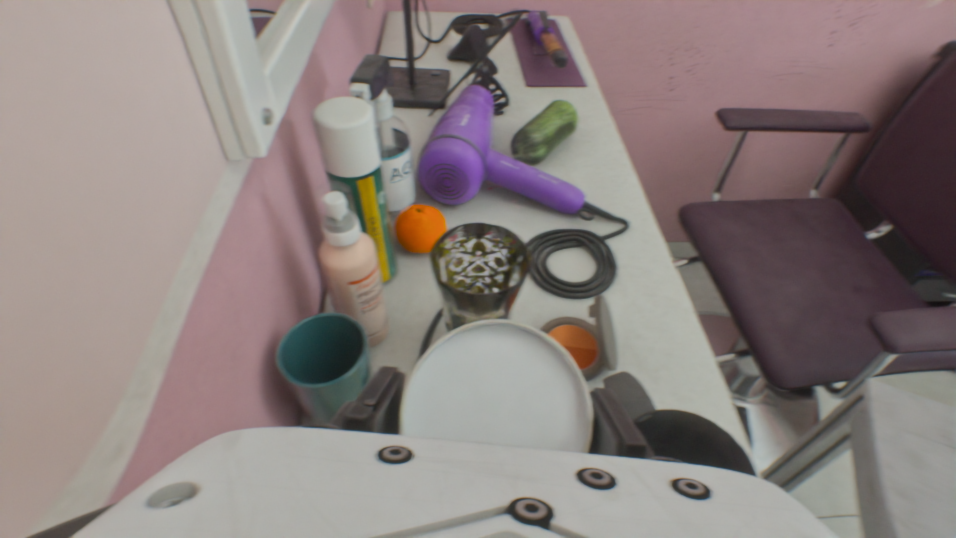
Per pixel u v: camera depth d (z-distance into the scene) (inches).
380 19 39.67
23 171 6.43
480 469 2.79
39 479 6.73
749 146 56.33
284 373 13.75
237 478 2.44
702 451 15.88
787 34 46.49
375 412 4.64
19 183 6.38
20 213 6.36
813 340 35.36
